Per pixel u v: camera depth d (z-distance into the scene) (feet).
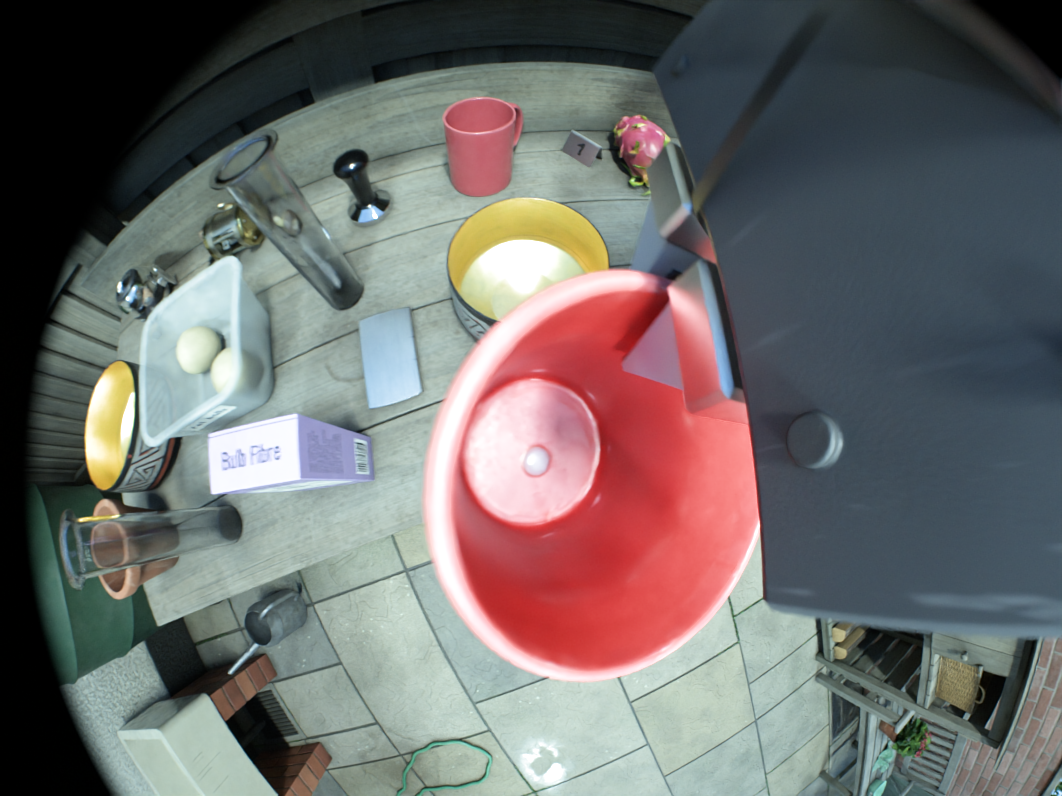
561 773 3.836
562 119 1.036
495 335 0.165
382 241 0.910
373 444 0.932
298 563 0.834
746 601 4.733
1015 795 1.826
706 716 4.548
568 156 1.124
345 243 0.861
